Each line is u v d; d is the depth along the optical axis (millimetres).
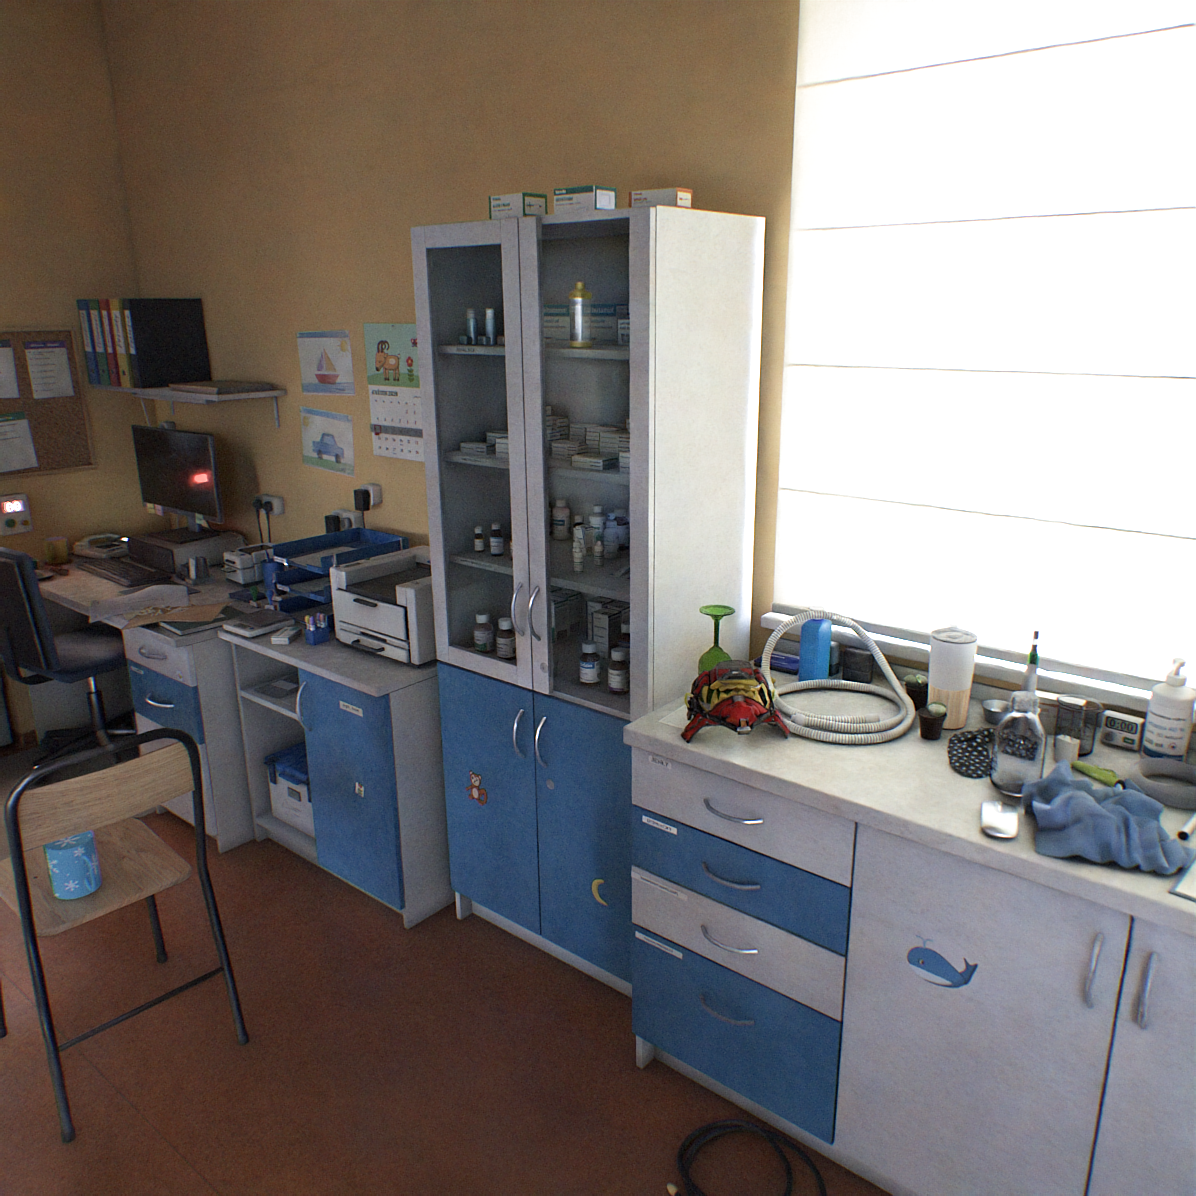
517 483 2244
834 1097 1891
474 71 2628
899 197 1982
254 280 3483
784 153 2130
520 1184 1966
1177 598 1823
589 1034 2368
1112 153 1731
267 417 3626
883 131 1973
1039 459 1923
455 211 2788
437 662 2583
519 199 2276
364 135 2955
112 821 2019
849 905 1770
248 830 3230
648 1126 2102
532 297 2089
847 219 2060
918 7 1880
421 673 2642
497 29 2547
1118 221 1748
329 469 3452
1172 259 1709
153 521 4221
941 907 1650
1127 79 1693
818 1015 1870
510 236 2089
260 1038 2364
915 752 1869
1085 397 1846
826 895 1795
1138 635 1880
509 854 2573
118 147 3850
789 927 1867
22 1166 2016
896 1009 1754
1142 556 1844
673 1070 2255
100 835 2393
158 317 3599
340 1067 2272
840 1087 1876
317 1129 2101
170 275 3830
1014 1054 1625
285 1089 2209
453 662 2540
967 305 1945
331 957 2657
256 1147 2057
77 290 3827
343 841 2850
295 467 3584
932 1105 1751
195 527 3812
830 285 2115
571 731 2317
